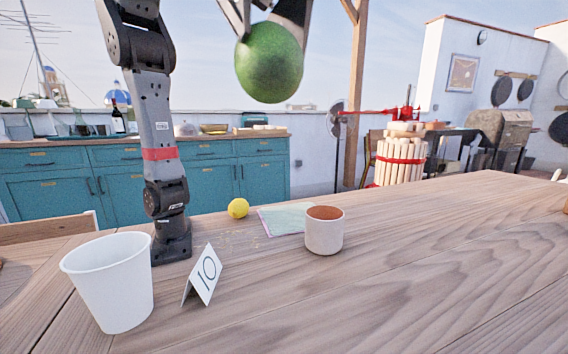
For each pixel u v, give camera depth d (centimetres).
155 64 37.7
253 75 18.8
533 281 36.6
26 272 39.5
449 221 57.8
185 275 38.6
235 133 189.5
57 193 149.6
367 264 41.1
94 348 26.3
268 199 212.9
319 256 43.6
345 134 283.1
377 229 53.9
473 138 302.0
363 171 291.1
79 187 153.4
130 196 167.0
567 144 394.7
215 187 190.0
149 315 30.7
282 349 26.1
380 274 38.5
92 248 29.4
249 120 218.8
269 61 17.9
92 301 25.6
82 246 28.4
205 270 34.9
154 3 34.7
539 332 28.0
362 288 35.3
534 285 35.8
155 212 43.9
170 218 45.6
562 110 395.3
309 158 272.1
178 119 206.4
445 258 42.7
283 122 246.7
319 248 42.8
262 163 200.7
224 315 30.6
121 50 33.3
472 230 53.2
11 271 39.8
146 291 29.5
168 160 42.4
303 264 41.2
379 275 38.2
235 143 185.8
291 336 27.6
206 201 190.3
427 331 28.2
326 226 41.1
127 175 162.5
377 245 47.2
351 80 250.6
